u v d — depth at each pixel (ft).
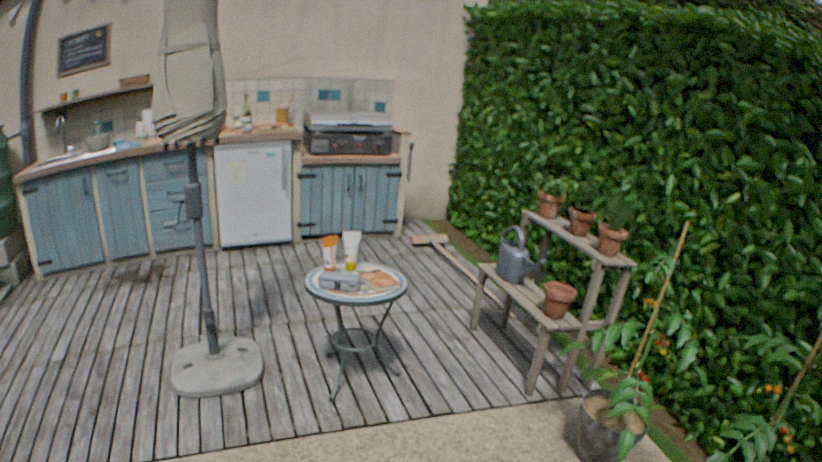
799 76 3.690
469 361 8.375
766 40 3.784
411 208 14.220
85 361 7.445
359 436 6.710
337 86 10.842
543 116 9.304
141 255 10.615
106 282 9.813
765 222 5.277
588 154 8.311
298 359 8.069
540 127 9.339
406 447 6.642
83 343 7.879
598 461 6.507
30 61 6.877
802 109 4.163
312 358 7.974
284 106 10.790
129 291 9.472
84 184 8.660
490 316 9.751
